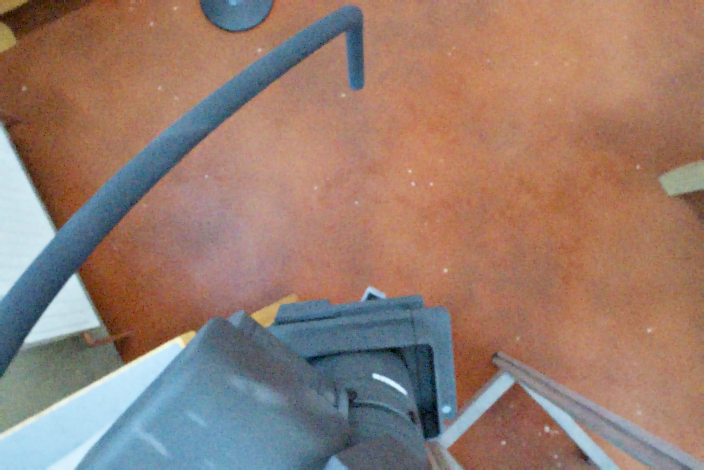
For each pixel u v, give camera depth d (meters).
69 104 1.274
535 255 1.248
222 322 0.111
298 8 1.305
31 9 1.298
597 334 1.230
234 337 0.108
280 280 1.236
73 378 1.001
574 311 1.235
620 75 1.296
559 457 1.201
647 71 1.297
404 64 1.293
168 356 0.336
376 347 0.192
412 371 0.216
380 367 0.184
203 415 0.086
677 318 1.236
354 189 1.260
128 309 1.225
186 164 1.262
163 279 1.233
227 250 1.242
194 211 1.250
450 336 0.209
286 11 1.304
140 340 1.218
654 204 1.263
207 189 1.256
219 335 0.101
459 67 1.294
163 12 1.300
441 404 0.201
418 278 1.239
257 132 1.272
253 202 1.254
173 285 1.232
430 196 1.260
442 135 1.276
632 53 1.302
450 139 1.275
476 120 1.280
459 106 1.283
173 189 1.255
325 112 1.278
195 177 1.259
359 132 1.274
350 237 1.248
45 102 1.274
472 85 1.289
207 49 1.292
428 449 1.059
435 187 1.262
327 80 1.287
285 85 1.284
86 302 1.068
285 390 0.104
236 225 1.248
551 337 1.229
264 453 0.089
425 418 0.221
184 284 1.233
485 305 1.235
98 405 0.333
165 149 0.056
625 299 1.239
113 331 1.220
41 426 0.331
